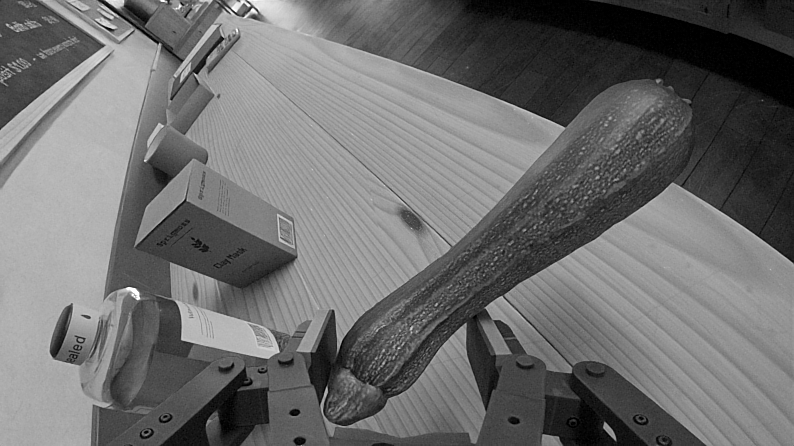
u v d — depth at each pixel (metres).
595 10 1.105
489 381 0.092
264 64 0.651
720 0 0.569
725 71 0.670
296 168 0.389
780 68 0.521
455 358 0.180
